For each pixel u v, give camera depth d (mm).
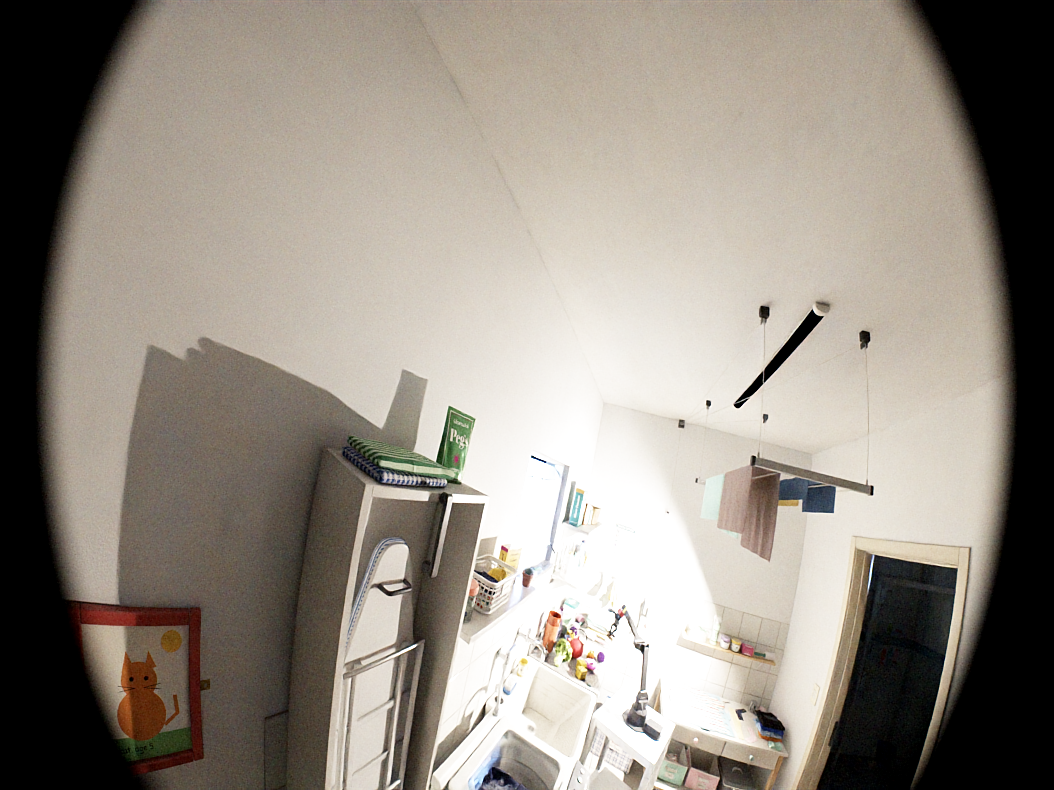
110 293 147
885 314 578
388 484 450
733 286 902
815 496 809
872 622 1376
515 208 981
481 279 868
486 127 729
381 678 544
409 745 644
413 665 647
